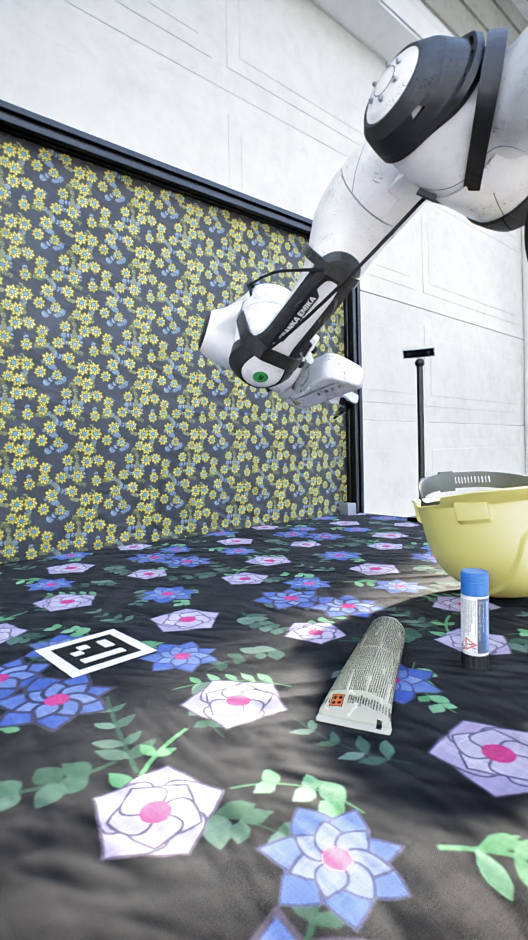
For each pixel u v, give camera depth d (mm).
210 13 1584
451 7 2240
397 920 232
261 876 257
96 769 346
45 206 1059
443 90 435
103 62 1356
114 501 1158
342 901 242
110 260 1152
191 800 314
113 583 839
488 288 2786
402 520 1486
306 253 671
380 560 972
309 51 1871
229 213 1369
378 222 626
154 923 232
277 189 1764
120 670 504
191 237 1291
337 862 265
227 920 233
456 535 676
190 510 1288
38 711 425
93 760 356
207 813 302
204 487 1316
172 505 1255
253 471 1421
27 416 1037
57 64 1275
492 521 636
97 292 1132
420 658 519
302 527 1396
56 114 1272
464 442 2610
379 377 2138
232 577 866
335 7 1904
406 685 461
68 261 1091
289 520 1509
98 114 1344
